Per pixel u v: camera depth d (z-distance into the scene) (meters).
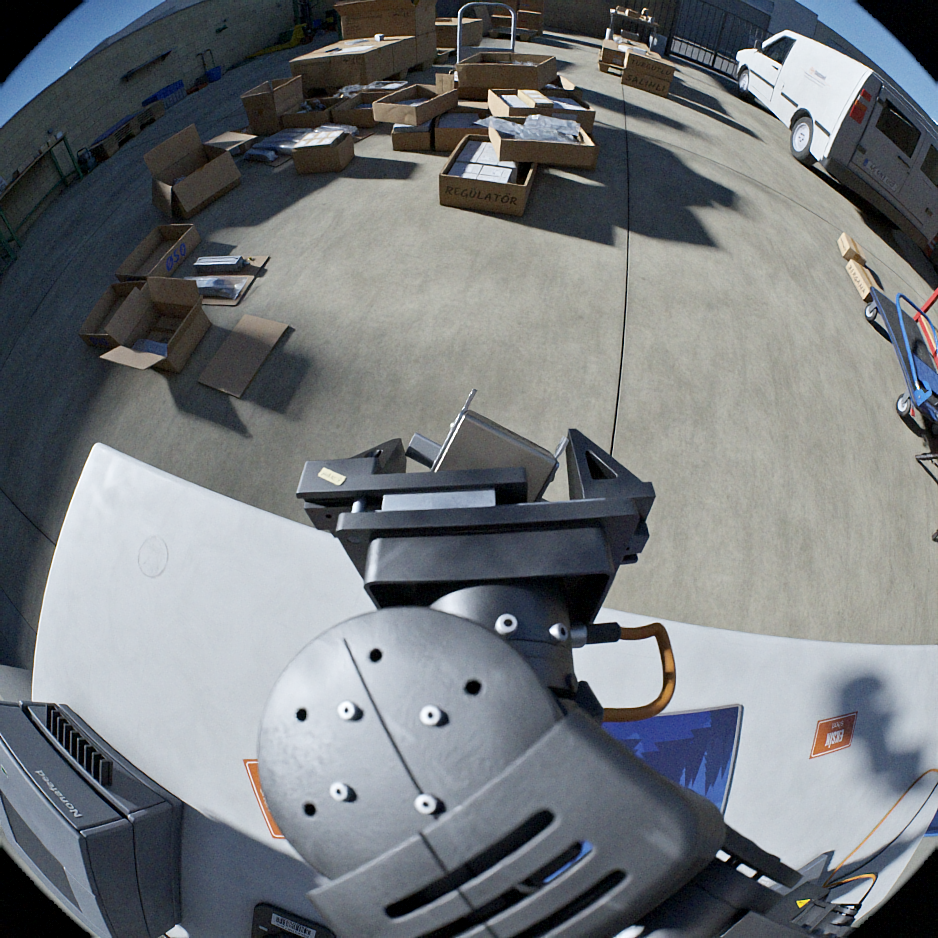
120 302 1.537
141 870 0.157
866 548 1.132
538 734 0.056
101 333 1.461
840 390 1.416
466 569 0.136
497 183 1.558
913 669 0.314
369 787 0.055
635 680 0.352
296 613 0.371
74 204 2.284
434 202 1.739
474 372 1.359
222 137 1.789
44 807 0.100
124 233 1.825
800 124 2.369
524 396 1.328
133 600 0.361
